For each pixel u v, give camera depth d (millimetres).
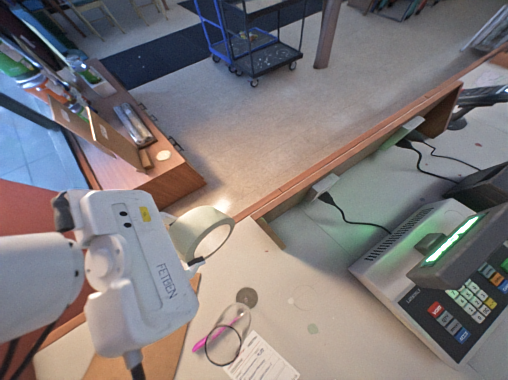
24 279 100
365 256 445
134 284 154
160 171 1161
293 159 1674
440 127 573
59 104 984
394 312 385
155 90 2264
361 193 543
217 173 1653
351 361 376
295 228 507
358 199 535
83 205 175
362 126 1805
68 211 167
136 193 227
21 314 98
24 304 98
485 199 429
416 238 394
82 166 1207
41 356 410
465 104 555
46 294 106
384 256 383
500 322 390
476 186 426
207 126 1930
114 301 138
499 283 380
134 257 174
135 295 143
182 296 181
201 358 392
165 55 2613
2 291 92
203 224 244
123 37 2949
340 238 488
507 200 395
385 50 2365
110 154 1172
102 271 157
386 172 570
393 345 383
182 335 410
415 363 369
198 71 2396
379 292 363
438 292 366
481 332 352
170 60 2545
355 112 1897
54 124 1349
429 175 556
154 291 166
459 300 360
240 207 1490
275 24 2838
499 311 365
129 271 157
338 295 429
